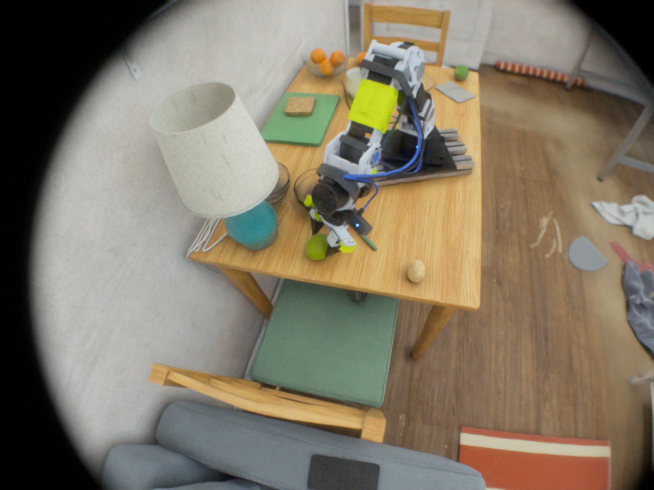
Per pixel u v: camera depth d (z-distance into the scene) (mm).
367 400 843
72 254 453
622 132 2211
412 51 517
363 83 514
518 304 1482
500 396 1275
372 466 641
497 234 1686
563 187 1873
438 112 1032
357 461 646
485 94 2380
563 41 2282
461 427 1208
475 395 1279
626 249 1644
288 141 937
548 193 1844
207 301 903
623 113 2363
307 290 1001
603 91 2531
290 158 917
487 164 1961
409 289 702
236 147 477
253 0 783
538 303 1483
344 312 964
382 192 847
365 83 513
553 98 2396
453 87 1108
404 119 749
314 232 717
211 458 653
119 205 539
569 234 1691
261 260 741
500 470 1128
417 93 614
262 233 692
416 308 1473
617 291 1513
